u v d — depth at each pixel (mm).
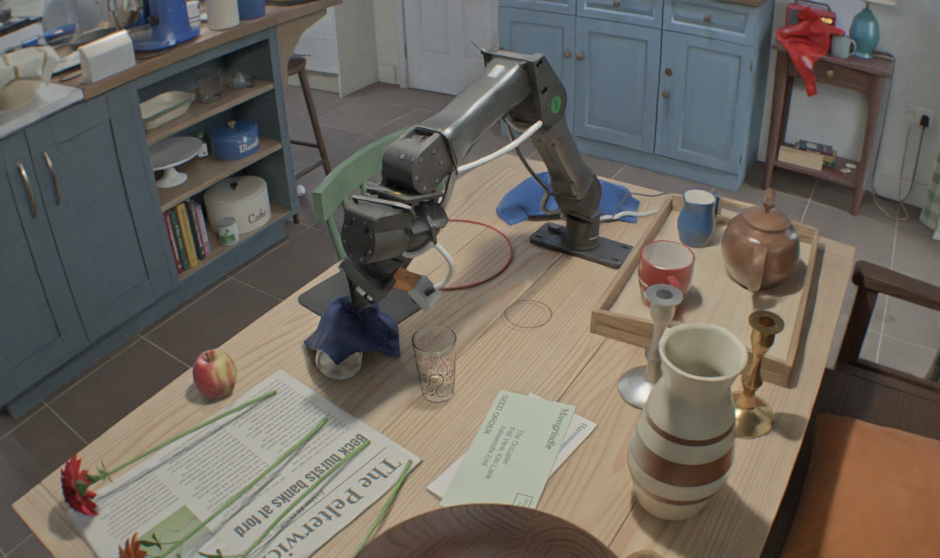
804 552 995
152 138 2180
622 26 3118
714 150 3154
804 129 3286
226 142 2545
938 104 2813
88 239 2058
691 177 3290
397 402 1005
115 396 2109
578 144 3553
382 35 4472
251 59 2599
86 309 2103
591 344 1104
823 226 2924
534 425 951
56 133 1847
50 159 1853
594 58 3277
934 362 1620
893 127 3004
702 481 745
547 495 856
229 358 1012
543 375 1047
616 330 1100
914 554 923
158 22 2106
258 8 2391
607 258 1291
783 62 2874
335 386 1035
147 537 782
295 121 4090
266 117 2699
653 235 1337
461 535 722
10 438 1913
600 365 1061
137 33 2210
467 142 926
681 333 762
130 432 944
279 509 833
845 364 1478
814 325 1118
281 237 2930
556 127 1083
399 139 901
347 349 1010
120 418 2024
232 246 2634
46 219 1893
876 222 2951
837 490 1054
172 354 2296
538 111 1025
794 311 1138
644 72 3176
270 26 2432
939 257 2686
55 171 1880
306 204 3186
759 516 802
